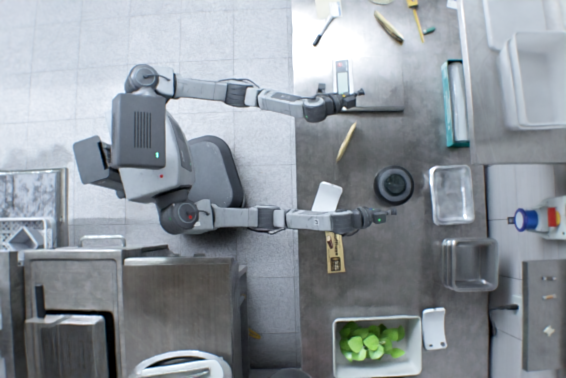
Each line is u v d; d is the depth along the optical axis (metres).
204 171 2.391
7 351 1.623
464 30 1.176
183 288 1.705
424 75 1.799
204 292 1.705
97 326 1.664
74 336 1.729
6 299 1.635
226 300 1.703
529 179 1.461
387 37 1.807
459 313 1.743
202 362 1.669
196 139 2.451
